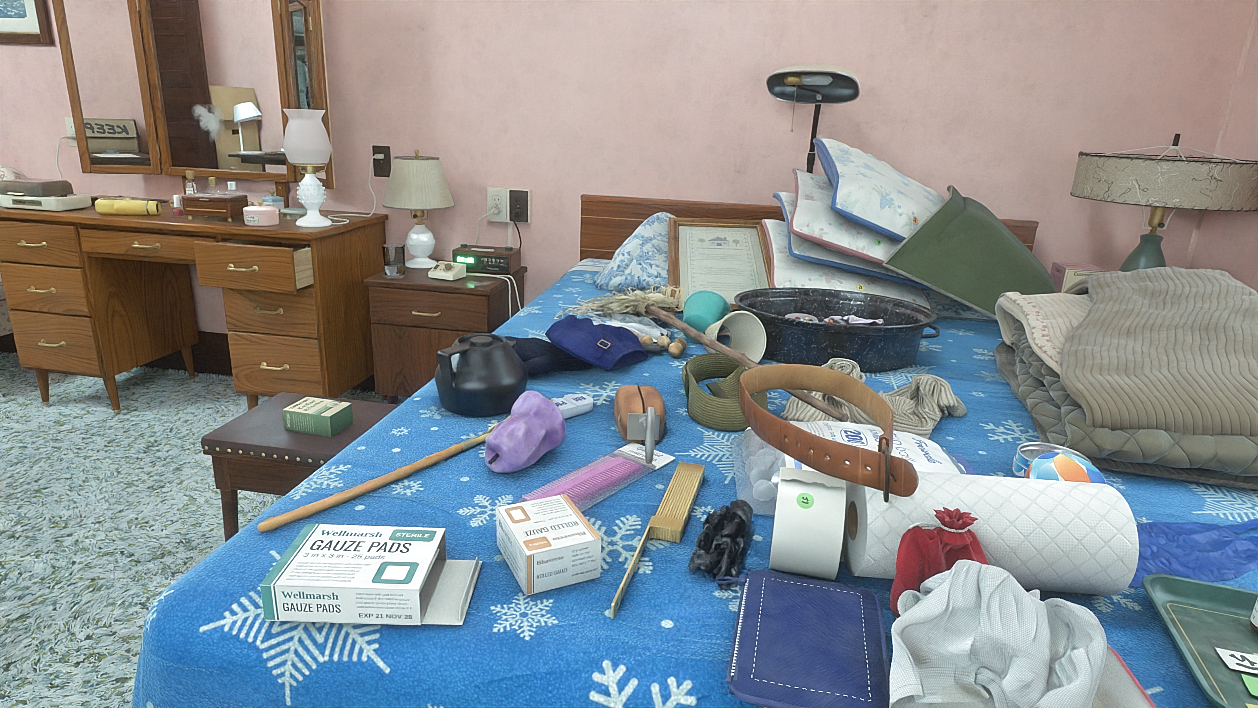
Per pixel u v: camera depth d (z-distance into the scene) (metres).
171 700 0.766
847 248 1.908
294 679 0.730
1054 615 0.660
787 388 1.202
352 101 2.717
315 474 1.036
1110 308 1.383
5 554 1.897
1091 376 1.182
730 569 0.839
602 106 2.562
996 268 1.828
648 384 1.418
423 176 2.518
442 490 0.998
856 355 1.513
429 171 2.530
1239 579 0.867
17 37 2.857
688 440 1.183
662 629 0.745
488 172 2.702
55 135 2.977
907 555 0.740
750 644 0.689
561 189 2.672
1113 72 2.262
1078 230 2.407
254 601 0.766
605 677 0.692
